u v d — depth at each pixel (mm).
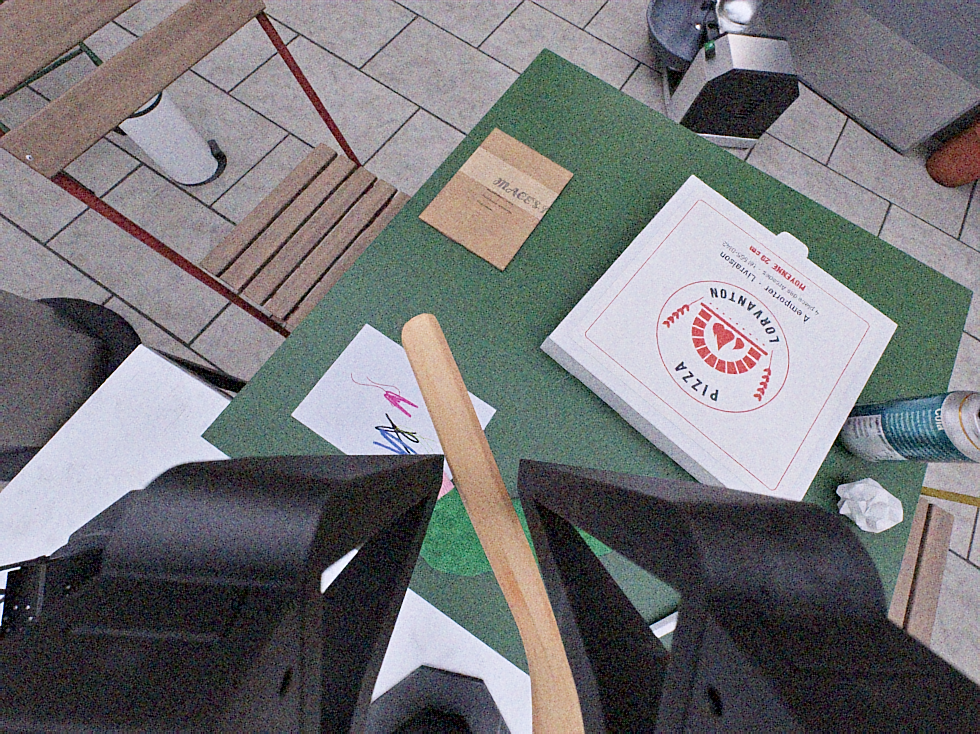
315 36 1419
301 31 1420
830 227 480
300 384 372
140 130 999
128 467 491
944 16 1211
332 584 67
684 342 375
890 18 1290
